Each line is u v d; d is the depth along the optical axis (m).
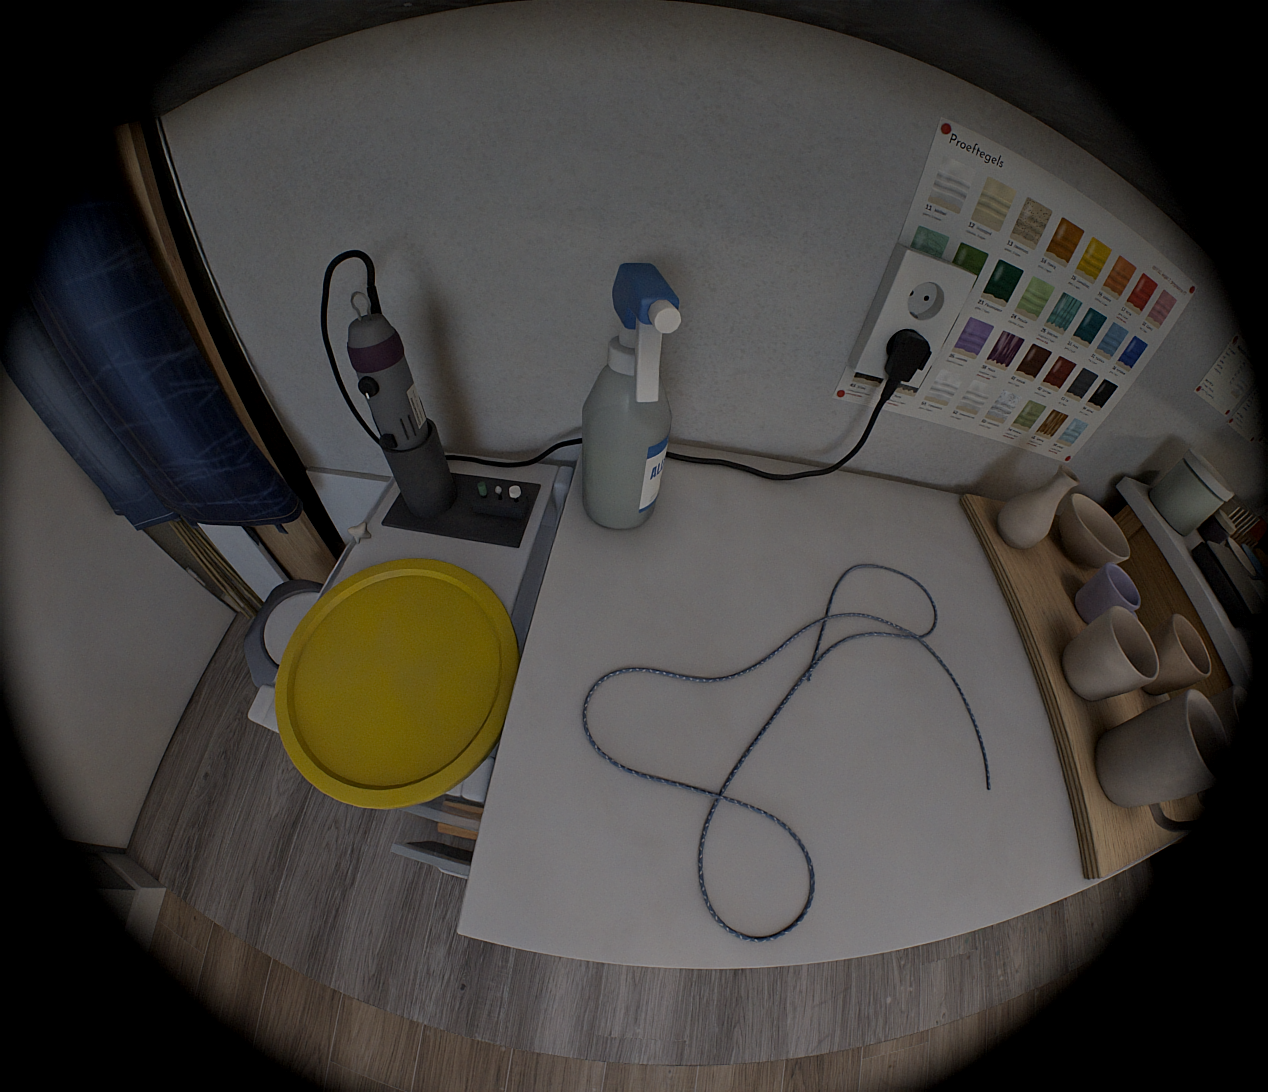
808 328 0.367
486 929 0.176
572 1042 0.461
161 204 0.249
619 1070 0.423
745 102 0.227
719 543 0.388
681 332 0.392
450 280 0.370
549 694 0.283
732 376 0.422
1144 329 0.249
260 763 0.741
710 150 0.261
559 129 0.258
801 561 0.380
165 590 0.723
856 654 0.317
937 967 0.517
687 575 0.362
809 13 0.153
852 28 0.156
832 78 0.199
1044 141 0.176
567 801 0.235
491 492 0.462
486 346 0.428
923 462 0.464
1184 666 0.207
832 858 0.212
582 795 0.238
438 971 0.530
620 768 0.251
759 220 0.298
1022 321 0.301
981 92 0.169
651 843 0.220
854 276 0.318
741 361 0.407
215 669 0.869
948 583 0.372
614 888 0.200
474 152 0.273
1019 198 0.219
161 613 0.709
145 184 0.218
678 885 0.203
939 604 0.354
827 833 0.223
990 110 0.177
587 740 0.263
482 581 0.398
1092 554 0.344
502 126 0.256
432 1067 0.382
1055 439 0.389
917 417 0.417
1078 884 0.163
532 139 0.265
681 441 0.500
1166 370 0.267
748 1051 0.447
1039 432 0.389
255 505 0.507
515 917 0.183
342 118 0.239
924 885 0.191
